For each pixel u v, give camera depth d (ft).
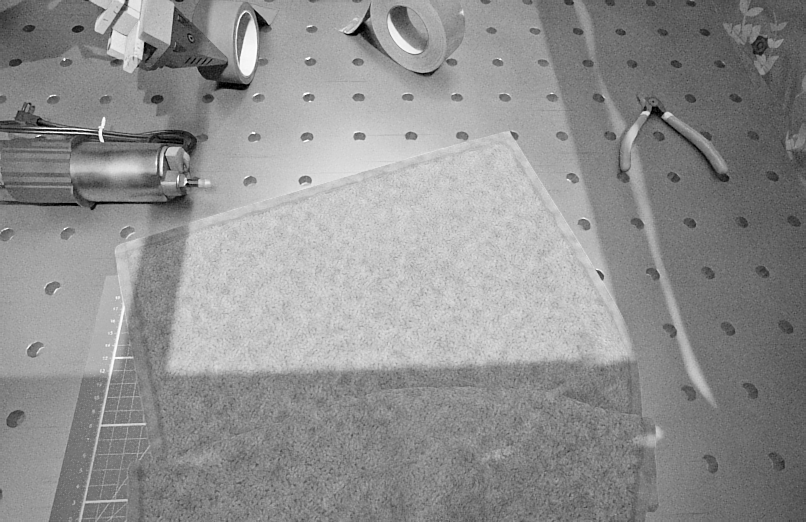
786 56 1.660
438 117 1.605
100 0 1.141
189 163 1.404
